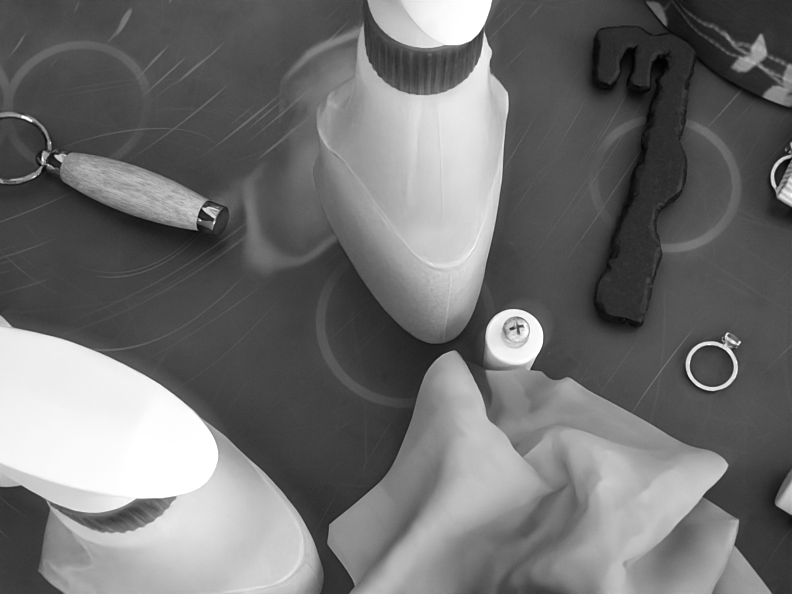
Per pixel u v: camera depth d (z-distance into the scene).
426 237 0.401
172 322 0.490
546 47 0.528
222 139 0.515
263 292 0.494
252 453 0.473
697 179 0.508
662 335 0.487
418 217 0.395
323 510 0.466
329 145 0.413
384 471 0.471
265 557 0.369
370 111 0.366
